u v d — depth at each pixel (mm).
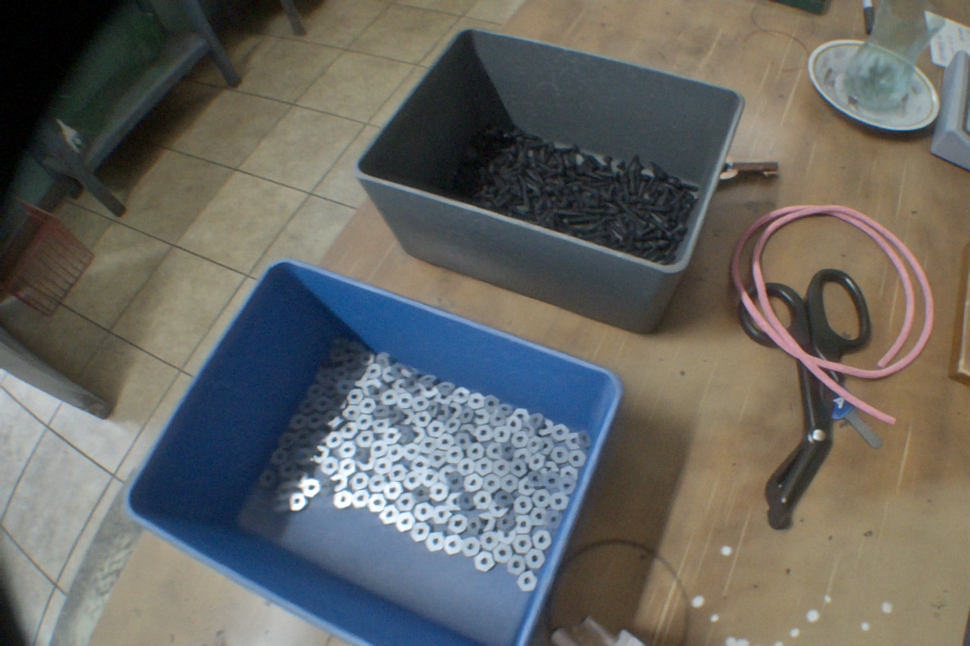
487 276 340
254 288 257
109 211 1578
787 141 403
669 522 295
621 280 280
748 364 331
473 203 376
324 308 298
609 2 474
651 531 293
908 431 313
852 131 408
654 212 366
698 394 324
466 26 1870
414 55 1809
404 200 288
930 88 408
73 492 1223
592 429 299
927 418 316
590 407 276
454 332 259
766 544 290
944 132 377
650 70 314
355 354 330
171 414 232
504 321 344
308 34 1888
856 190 384
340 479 298
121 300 1441
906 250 358
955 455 307
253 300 257
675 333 339
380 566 284
